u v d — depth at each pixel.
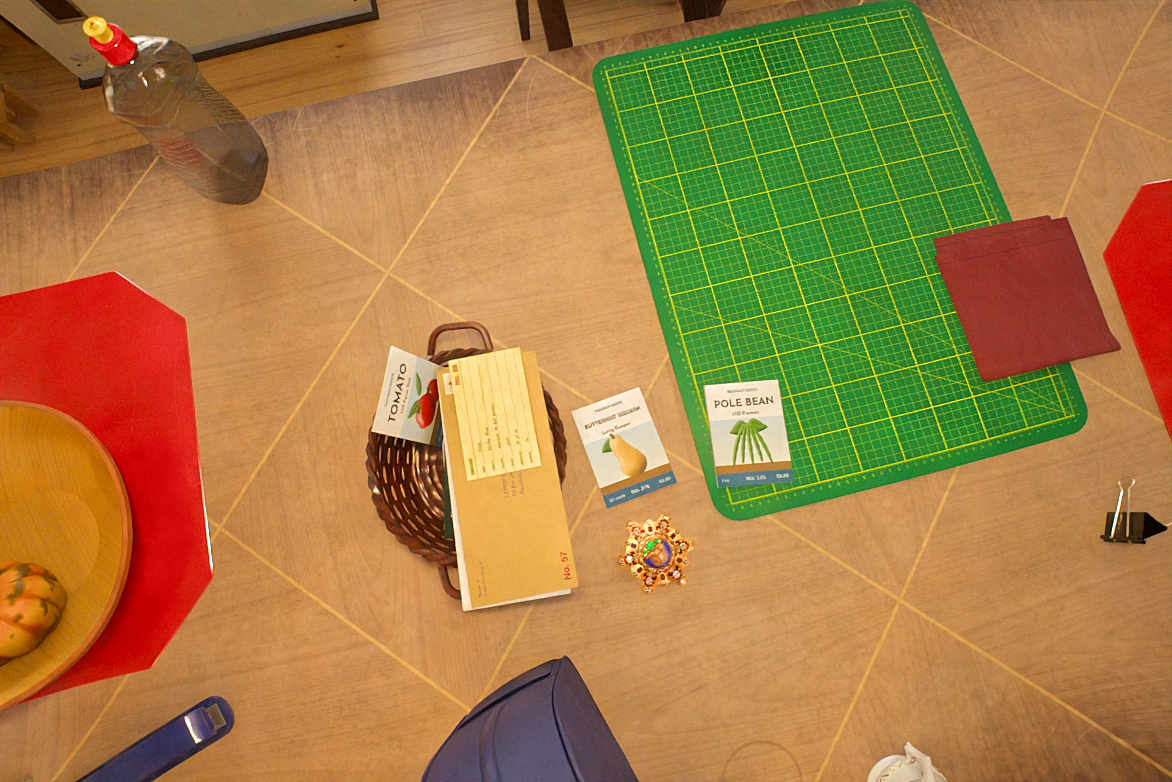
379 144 0.860
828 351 0.796
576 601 0.737
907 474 0.764
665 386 0.790
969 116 0.868
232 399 0.788
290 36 1.745
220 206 0.842
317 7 1.693
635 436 0.769
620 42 0.892
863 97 0.871
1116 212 0.838
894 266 0.819
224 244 0.831
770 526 0.755
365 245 0.830
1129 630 0.729
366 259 0.826
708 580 0.742
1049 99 0.874
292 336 0.804
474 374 0.711
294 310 0.812
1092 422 0.779
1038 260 0.818
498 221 0.837
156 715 0.711
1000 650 0.724
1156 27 0.896
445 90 0.877
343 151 0.858
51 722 0.711
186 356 0.797
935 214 0.834
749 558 0.747
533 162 0.854
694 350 0.797
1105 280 0.818
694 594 0.739
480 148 0.859
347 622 0.733
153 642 0.725
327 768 0.700
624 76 0.878
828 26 0.894
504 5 1.779
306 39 1.759
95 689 0.717
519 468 0.690
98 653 0.723
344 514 0.758
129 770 0.651
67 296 0.814
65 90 1.730
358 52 1.749
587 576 0.743
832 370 0.791
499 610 0.736
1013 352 0.791
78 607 0.710
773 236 0.828
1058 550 0.748
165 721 0.710
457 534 0.680
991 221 0.832
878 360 0.794
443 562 0.677
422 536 0.710
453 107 0.872
